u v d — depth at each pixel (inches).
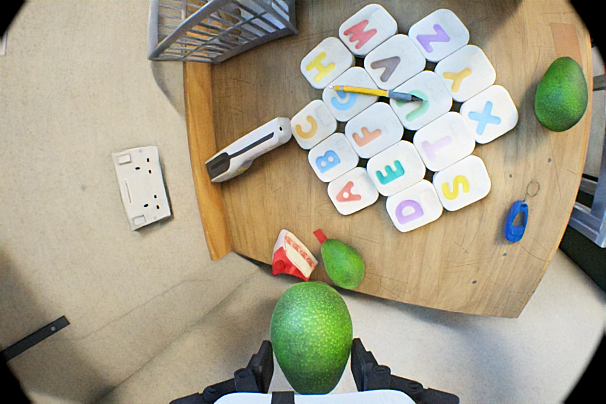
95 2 5.86
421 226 11.09
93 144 8.90
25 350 3.90
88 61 7.16
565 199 5.73
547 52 4.31
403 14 7.73
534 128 6.10
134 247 12.26
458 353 12.07
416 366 12.19
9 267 4.30
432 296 11.80
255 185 16.79
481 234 9.18
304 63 10.81
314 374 4.08
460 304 10.78
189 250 17.15
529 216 7.28
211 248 18.81
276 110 13.66
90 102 8.11
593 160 15.96
